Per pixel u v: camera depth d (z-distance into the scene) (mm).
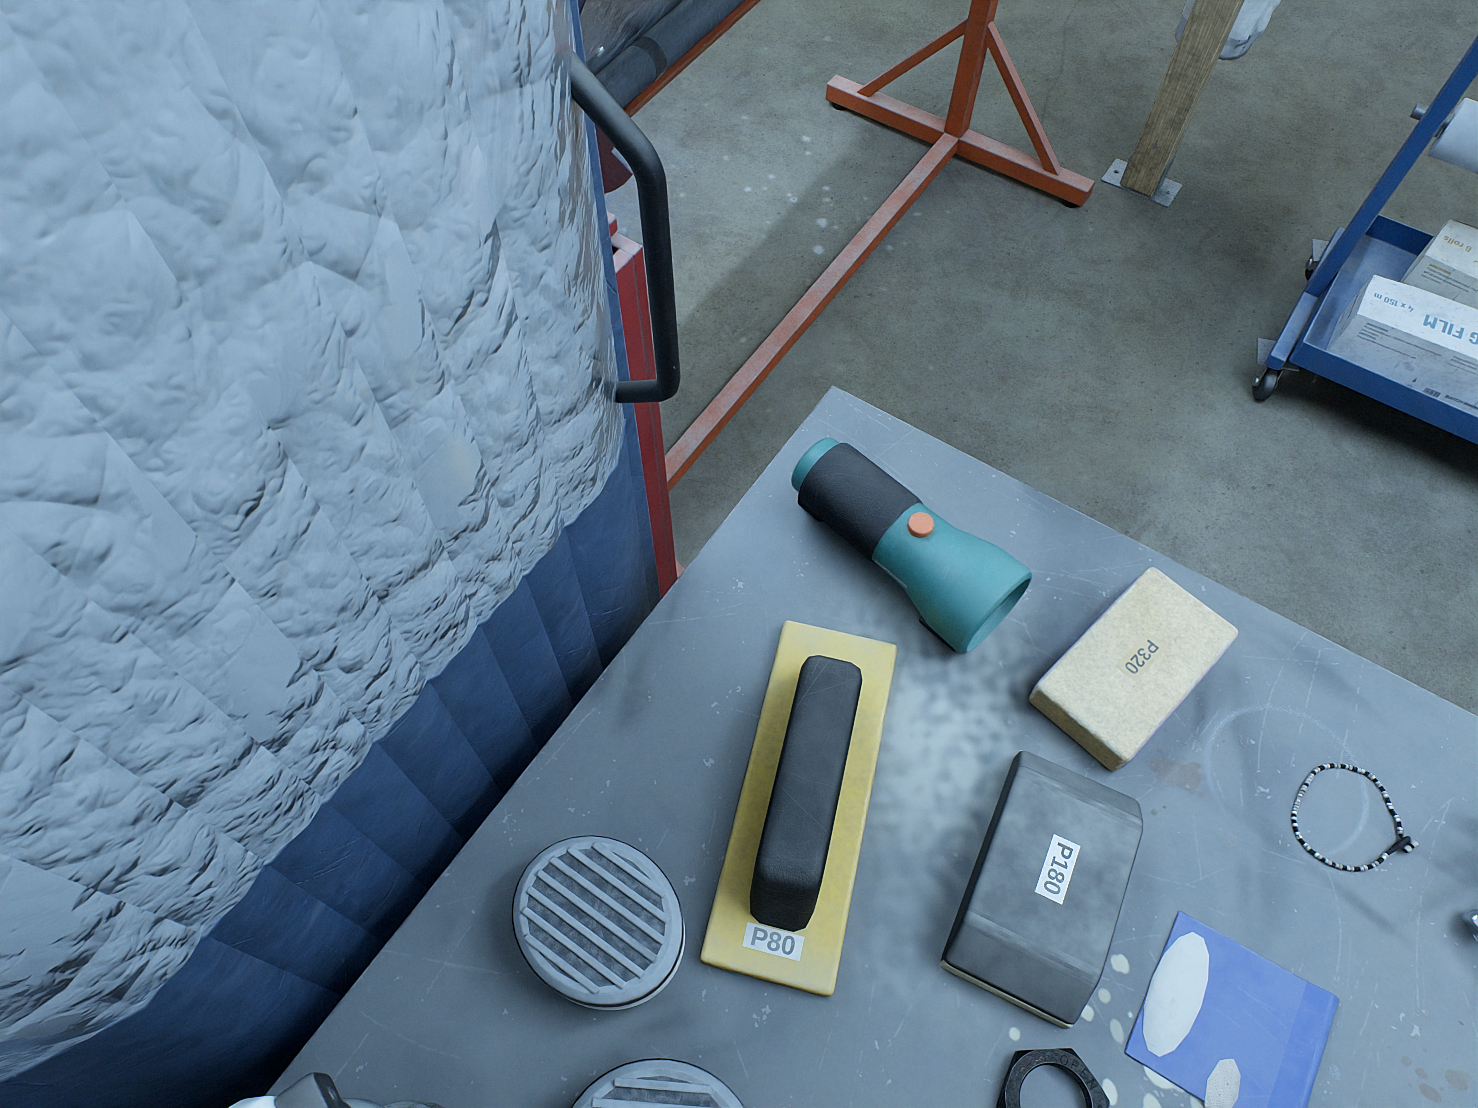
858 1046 501
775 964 510
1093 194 2104
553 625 596
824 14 2418
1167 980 511
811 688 531
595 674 693
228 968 473
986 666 603
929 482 669
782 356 1857
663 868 545
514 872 544
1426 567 1660
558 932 491
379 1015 509
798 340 1908
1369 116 2224
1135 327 1921
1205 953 519
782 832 494
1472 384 1623
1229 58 1878
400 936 528
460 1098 491
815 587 630
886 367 1875
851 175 2136
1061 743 579
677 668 603
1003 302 1954
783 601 625
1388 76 2293
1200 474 1753
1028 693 594
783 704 580
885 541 592
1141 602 596
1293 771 570
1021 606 623
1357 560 1667
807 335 1915
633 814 559
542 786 568
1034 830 519
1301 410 1821
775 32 2383
